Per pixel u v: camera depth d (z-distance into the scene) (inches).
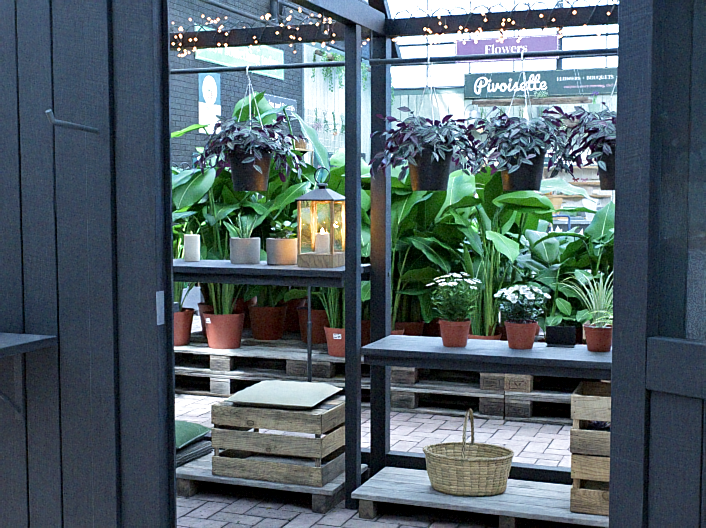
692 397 73.00
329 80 577.09
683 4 75.73
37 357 99.48
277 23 516.29
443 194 242.59
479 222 248.31
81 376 97.76
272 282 162.98
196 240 178.74
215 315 248.20
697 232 75.96
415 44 656.14
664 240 77.42
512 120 146.60
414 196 236.06
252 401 161.34
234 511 158.97
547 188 232.02
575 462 144.83
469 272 226.90
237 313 257.40
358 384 159.01
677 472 74.25
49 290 98.39
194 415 227.48
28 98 97.68
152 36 92.27
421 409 229.55
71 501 99.23
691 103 75.51
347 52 154.78
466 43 497.22
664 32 76.36
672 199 77.00
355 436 158.81
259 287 248.26
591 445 143.95
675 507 74.52
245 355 244.17
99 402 96.42
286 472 160.02
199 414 228.50
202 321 271.50
